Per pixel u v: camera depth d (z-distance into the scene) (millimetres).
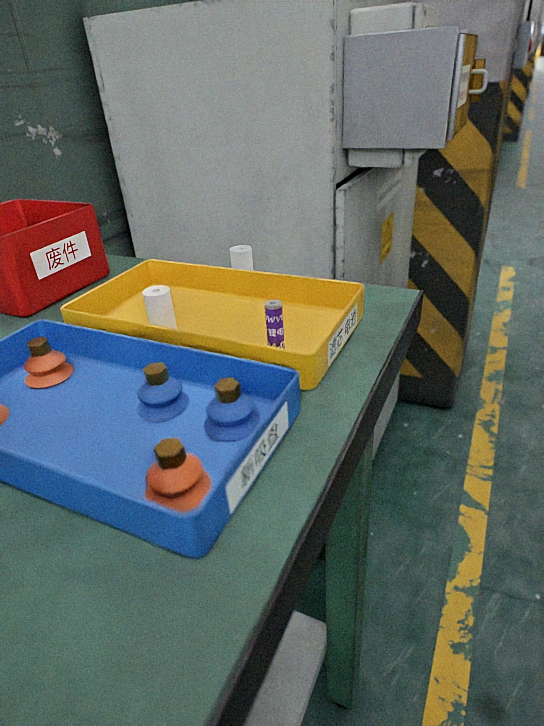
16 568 252
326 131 670
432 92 625
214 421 320
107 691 199
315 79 643
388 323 456
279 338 399
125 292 528
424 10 611
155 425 342
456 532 1243
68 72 770
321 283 472
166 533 245
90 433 339
